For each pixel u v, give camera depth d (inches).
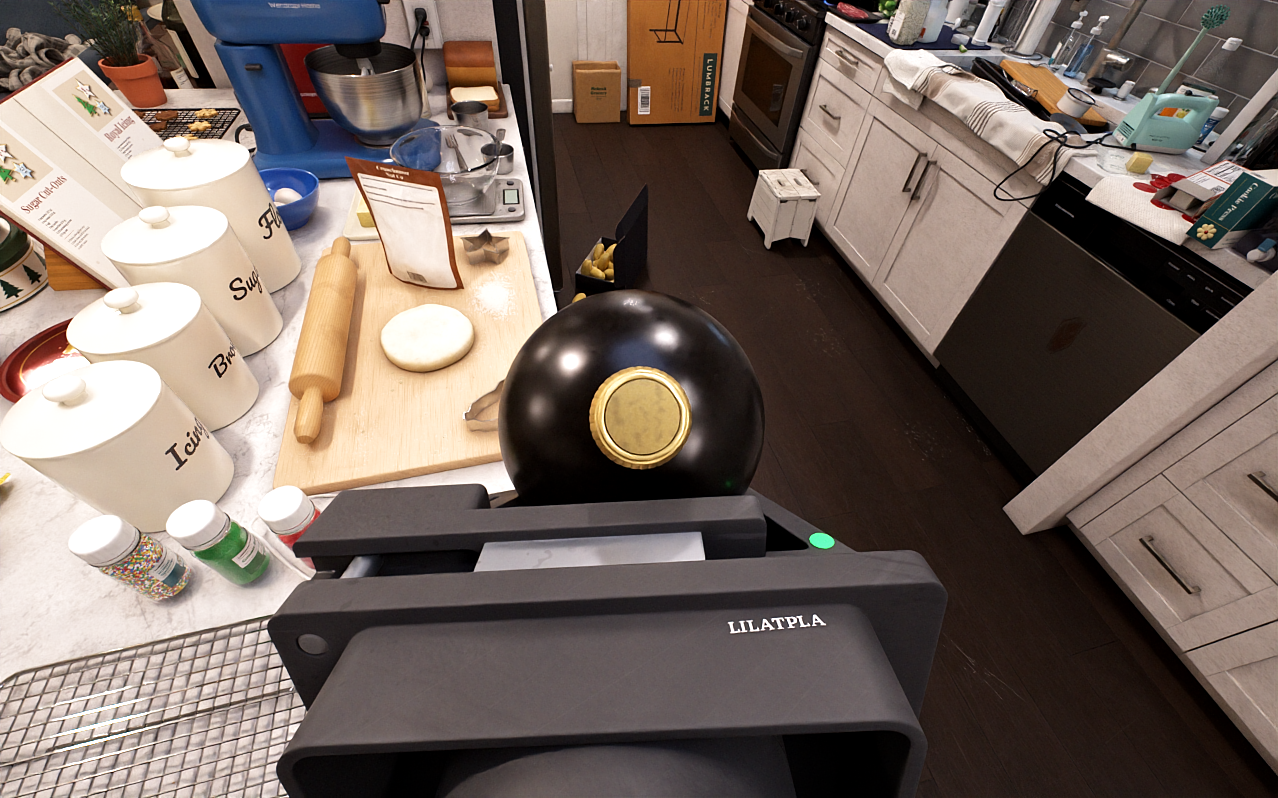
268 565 21.87
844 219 97.69
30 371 26.92
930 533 65.40
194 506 18.69
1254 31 59.66
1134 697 54.28
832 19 91.59
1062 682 54.78
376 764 3.43
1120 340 55.10
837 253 106.63
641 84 135.32
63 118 30.09
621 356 4.58
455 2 53.14
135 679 18.86
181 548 22.09
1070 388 60.93
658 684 2.77
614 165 125.78
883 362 85.78
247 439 25.88
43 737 17.58
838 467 71.16
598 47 135.33
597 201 113.96
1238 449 46.96
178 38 59.14
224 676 19.10
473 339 30.08
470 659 2.97
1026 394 66.47
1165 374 48.88
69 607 20.29
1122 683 55.11
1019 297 65.54
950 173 72.92
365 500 4.20
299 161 41.36
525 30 58.79
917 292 82.39
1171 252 49.72
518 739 2.57
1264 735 48.01
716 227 110.15
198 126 45.47
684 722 2.57
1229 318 43.90
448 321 30.13
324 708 2.76
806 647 2.92
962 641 56.88
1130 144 58.39
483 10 54.18
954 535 65.44
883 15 91.69
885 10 90.47
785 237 104.58
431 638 3.12
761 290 96.57
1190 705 54.13
